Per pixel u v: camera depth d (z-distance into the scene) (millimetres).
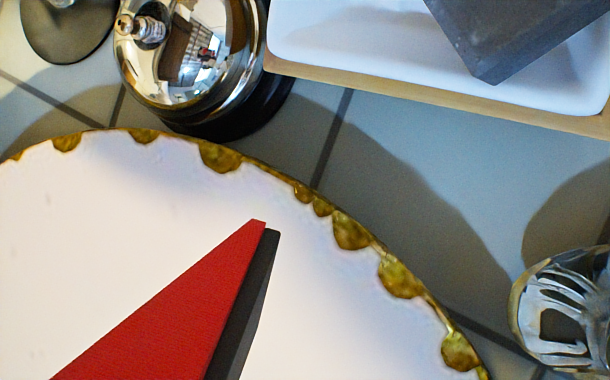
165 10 260
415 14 239
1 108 373
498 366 250
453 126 256
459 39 181
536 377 243
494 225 250
